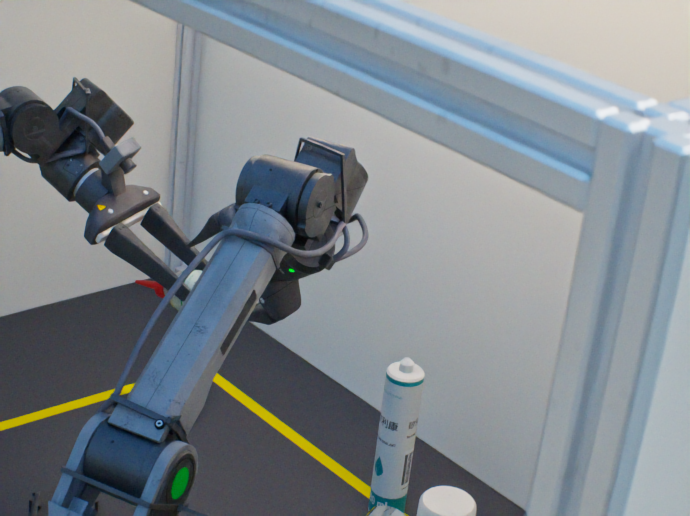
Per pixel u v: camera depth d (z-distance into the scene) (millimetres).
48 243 2099
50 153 1467
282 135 2004
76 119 1469
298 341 2077
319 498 1744
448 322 1808
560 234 1623
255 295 1111
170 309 2175
